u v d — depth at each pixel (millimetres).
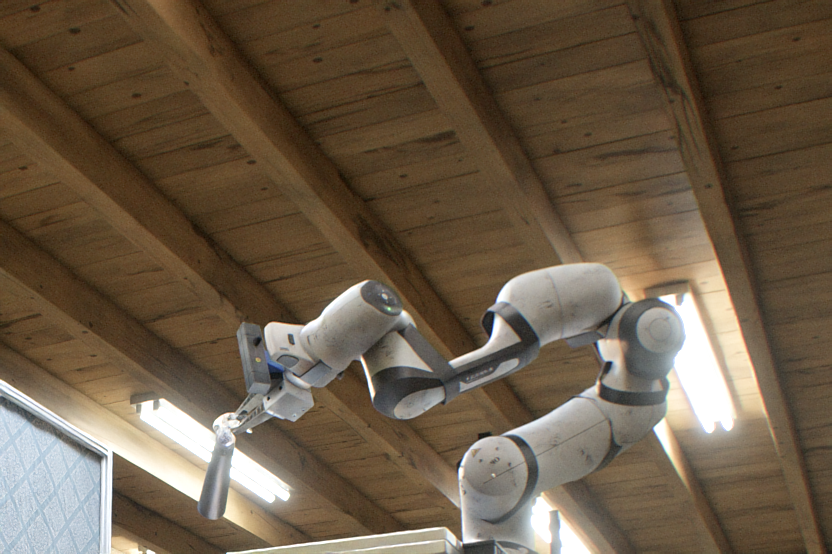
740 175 4621
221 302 5270
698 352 5860
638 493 8037
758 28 3827
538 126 4401
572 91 4198
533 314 2094
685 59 3842
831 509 8243
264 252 5304
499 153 4207
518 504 2093
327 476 7660
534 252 4818
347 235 4740
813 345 5950
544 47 3990
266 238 5193
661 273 5360
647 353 2044
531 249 4798
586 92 4199
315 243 5224
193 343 6137
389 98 4282
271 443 7024
